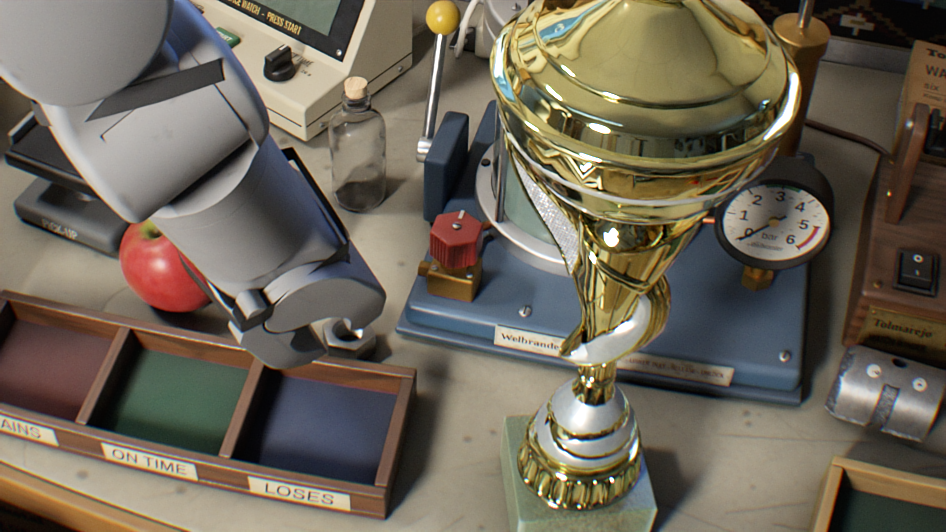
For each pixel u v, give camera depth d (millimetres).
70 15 359
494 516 607
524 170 493
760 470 629
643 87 408
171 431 643
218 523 596
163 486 616
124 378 676
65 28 360
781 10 984
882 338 683
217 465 603
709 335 687
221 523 597
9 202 817
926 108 702
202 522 596
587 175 414
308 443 642
